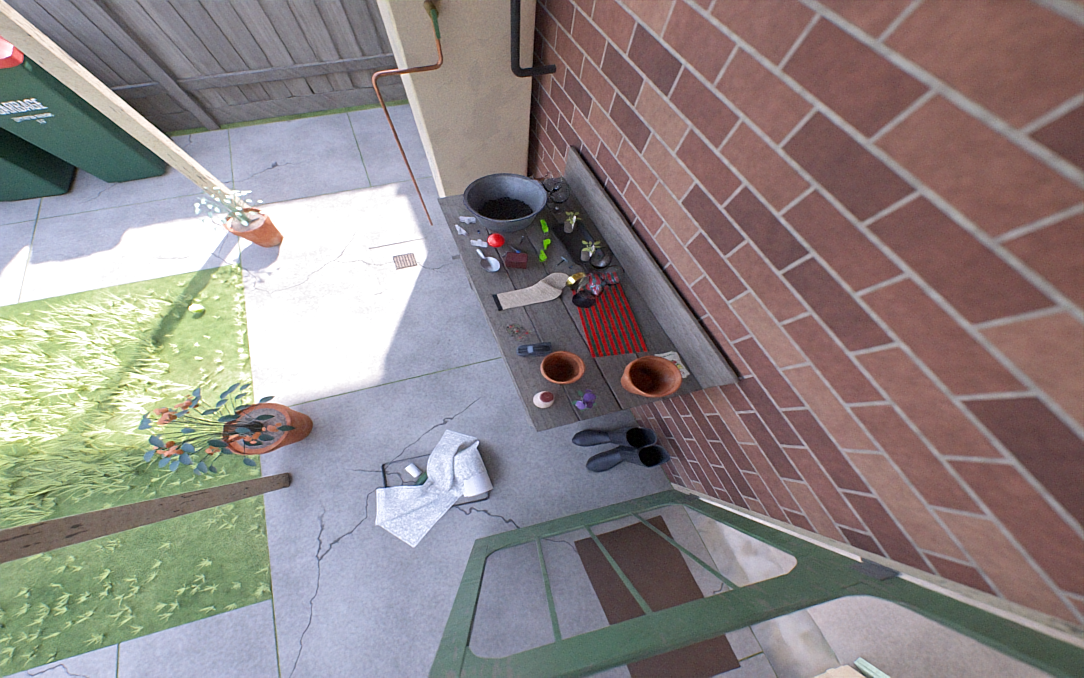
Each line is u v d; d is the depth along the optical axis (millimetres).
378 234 2297
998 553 518
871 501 685
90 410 1784
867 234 521
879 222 501
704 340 941
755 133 624
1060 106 332
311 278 2143
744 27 574
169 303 2057
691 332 984
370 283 2132
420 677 1358
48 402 1798
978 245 418
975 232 416
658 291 1066
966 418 492
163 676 1350
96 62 2212
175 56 2281
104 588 1467
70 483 1637
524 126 1474
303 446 1720
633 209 1084
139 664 1364
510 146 1560
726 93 648
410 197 2442
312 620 1429
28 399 1804
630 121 938
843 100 487
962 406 491
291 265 2182
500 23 1079
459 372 1895
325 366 1900
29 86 1789
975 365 462
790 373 753
